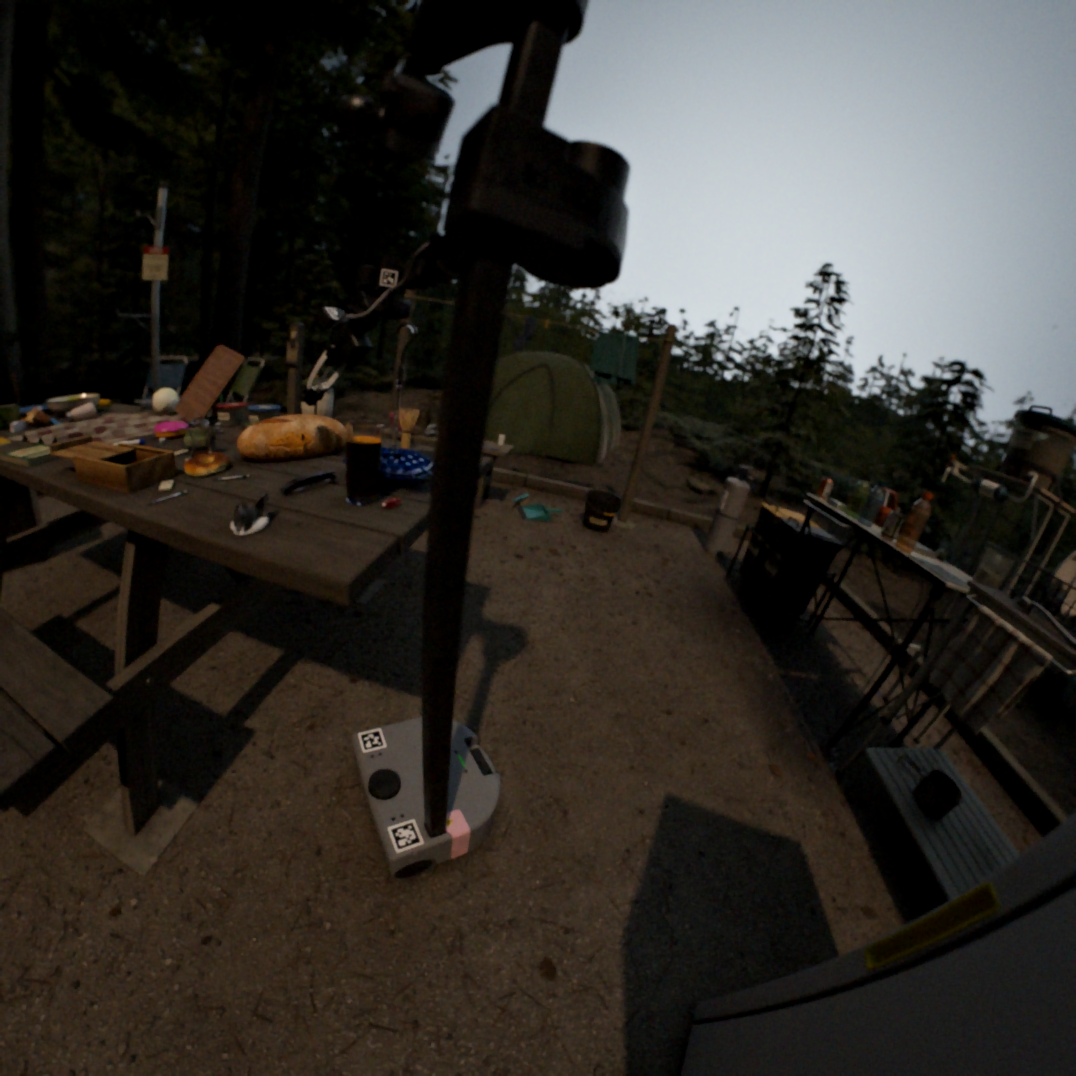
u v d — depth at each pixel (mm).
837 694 1513
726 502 2777
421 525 635
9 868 295
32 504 973
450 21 180
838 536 4254
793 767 1108
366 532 541
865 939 545
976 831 643
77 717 362
